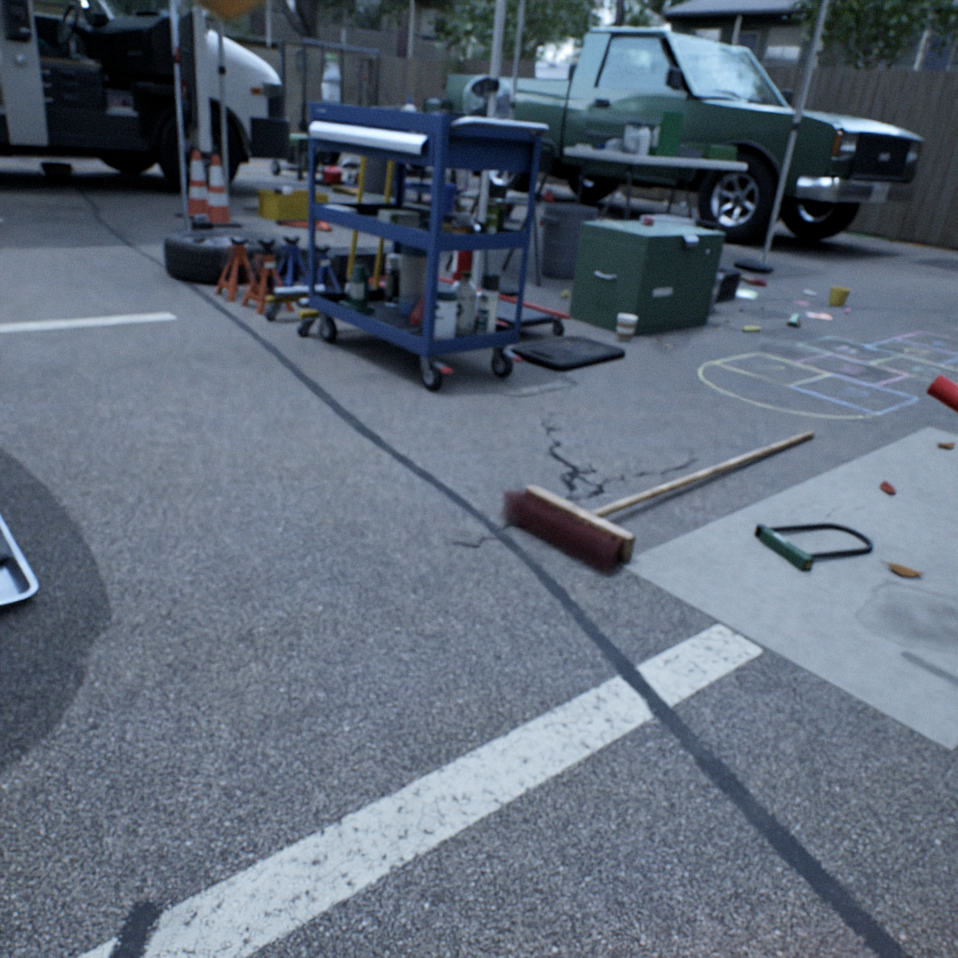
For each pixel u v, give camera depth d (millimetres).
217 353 2880
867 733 1301
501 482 2076
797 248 7690
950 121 8668
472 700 1287
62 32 7641
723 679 1397
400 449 2217
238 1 87
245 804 1056
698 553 1808
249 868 969
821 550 1878
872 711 1354
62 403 2300
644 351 3475
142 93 6855
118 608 1426
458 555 1709
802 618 1596
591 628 1504
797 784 1182
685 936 939
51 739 1129
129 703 1209
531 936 922
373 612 1487
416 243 2538
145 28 6604
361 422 2380
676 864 1032
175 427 2214
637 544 1830
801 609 1627
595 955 907
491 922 933
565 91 8505
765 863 1046
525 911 950
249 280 3757
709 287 3976
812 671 1436
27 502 1749
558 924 939
